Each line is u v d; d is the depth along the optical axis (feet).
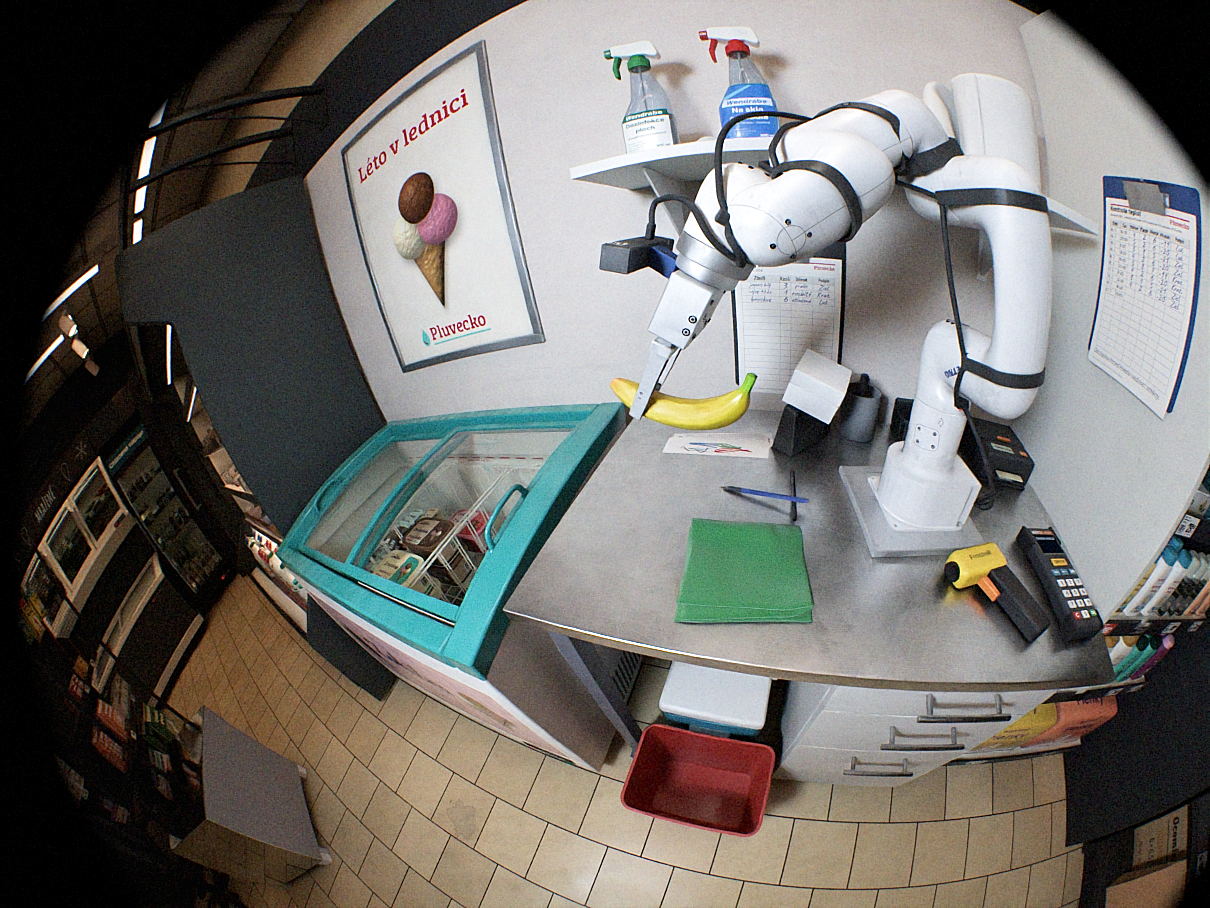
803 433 2.058
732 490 1.926
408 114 1.294
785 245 0.729
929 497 1.367
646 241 0.999
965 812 2.192
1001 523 1.465
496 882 2.415
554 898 2.325
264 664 4.520
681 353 2.528
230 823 1.086
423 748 3.597
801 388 1.810
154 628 3.248
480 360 3.021
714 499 1.911
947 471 1.343
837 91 0.940
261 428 2.292
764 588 1.413
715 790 3.100
